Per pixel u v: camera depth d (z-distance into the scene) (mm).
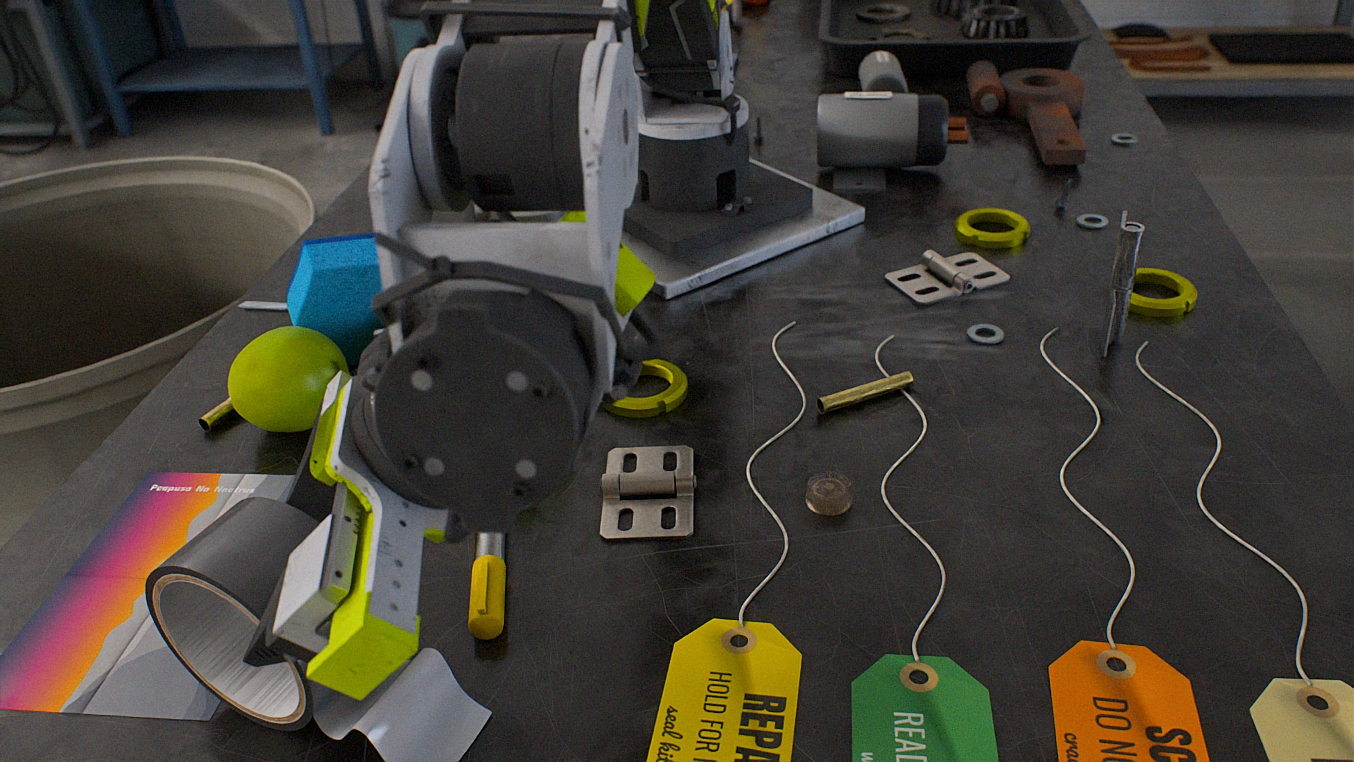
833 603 530
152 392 728
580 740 470
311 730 482
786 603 532
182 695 503
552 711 484
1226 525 560
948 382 685
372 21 4500
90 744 482
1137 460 609
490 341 306
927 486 601
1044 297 768
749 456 632
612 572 557
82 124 4087
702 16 656
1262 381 666
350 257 660
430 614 539
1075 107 1054
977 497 590
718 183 900
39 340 1473
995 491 594
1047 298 766
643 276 396
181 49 4499
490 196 357
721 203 866
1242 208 3128
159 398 721
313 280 653
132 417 704
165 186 1420
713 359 723
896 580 541
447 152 365
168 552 589
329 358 657
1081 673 484
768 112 1116
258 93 4568
